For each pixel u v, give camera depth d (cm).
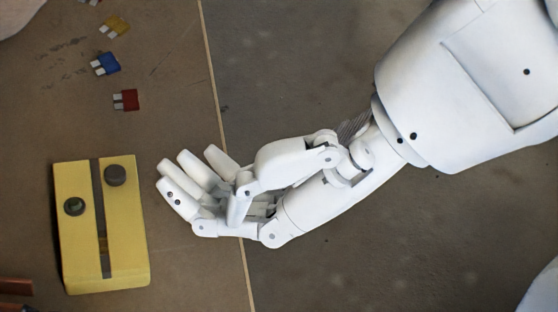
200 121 123.5
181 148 121.9
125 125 123.1
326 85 243.6
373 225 228.1
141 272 112.6
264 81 243.9
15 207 118.3
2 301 113.4
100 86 125.4
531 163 235.2
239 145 236.4
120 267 112.2
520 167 234.7
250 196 94.0
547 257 225.3
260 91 242.7
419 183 232.7
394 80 92.1
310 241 226.3
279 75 244.6
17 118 123.4
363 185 94.4
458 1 88.5
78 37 128.5
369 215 229.1
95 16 129.9
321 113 240.3
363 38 249.4
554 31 88.8
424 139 92.1
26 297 113.6
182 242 116.7
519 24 88.4
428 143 92.1
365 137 94.3
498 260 224.8
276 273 222.9
